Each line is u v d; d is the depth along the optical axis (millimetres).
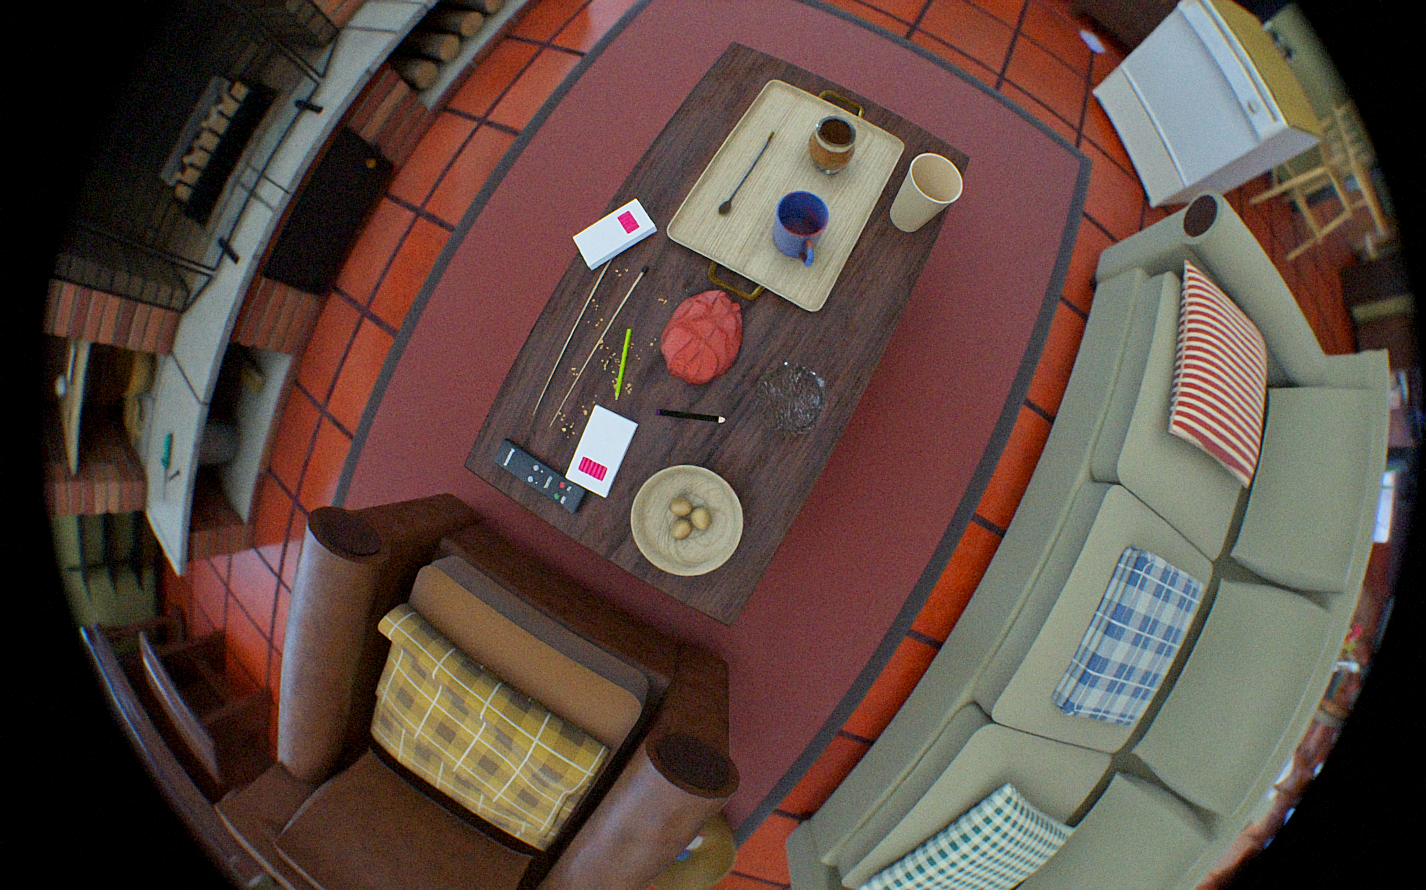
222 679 1132
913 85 1267
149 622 874
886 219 804
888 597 1176
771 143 808
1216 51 609
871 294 795
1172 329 793
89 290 383
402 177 1258
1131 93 1074
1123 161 1266
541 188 1244
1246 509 786
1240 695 503
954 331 1218
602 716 742
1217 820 359
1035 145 1258
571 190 1242
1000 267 1229
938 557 1181
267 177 894
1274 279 601
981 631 959
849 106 819
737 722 1154
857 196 801
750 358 789
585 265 799
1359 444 404
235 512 1125
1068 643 751
